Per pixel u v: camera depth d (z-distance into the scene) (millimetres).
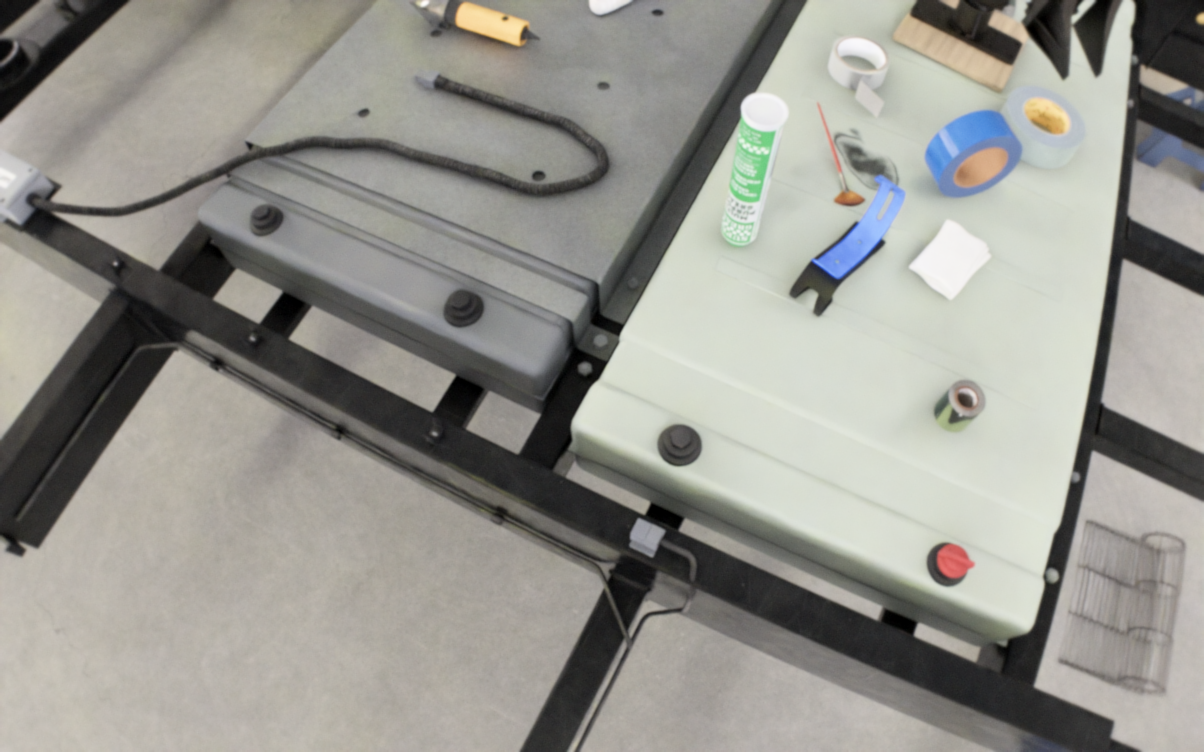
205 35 2058
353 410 895
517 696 1299
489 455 871
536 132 1107
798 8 1357
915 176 1084
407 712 1282
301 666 1312
